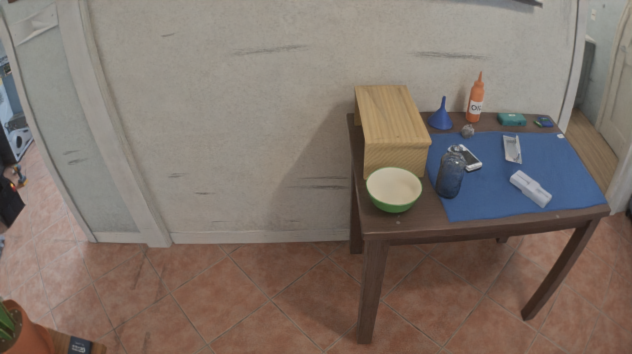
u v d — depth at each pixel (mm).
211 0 1069
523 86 1263
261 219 1773
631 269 1436
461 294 1570
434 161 1106
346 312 1554
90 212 1755
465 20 1104
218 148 1483
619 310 1267
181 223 1798
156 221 1739
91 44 1109
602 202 912
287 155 1510
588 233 984
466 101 1326
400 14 1107
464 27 1122
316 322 1526
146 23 1104
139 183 1567
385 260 1023
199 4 1076
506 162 1088
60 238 1934
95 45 1135
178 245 1885
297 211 1735
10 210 2004
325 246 1841
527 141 1171
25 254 1817
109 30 1103
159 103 1330
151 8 1068
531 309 1346
